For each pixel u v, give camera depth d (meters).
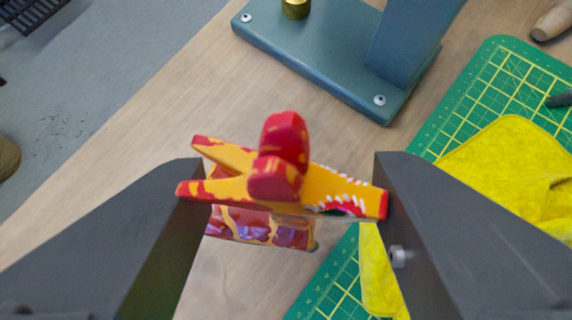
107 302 0.063
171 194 0.097
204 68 0.335
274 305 0.260
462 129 0.306
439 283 0.065
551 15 0.328
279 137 0.066
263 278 0.267
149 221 0.085
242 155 0.095
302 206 0.089
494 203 0.085
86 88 1.371
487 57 0.333
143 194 0.098
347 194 0.093
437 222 0.079
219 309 0.259
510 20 0.352
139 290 0.069
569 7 0.327
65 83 1.380
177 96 0.324
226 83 0.329
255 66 0.335
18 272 0.072
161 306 0.080
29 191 1.224
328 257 0.269
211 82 0.329
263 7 0.338
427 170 0.102
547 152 0.289
